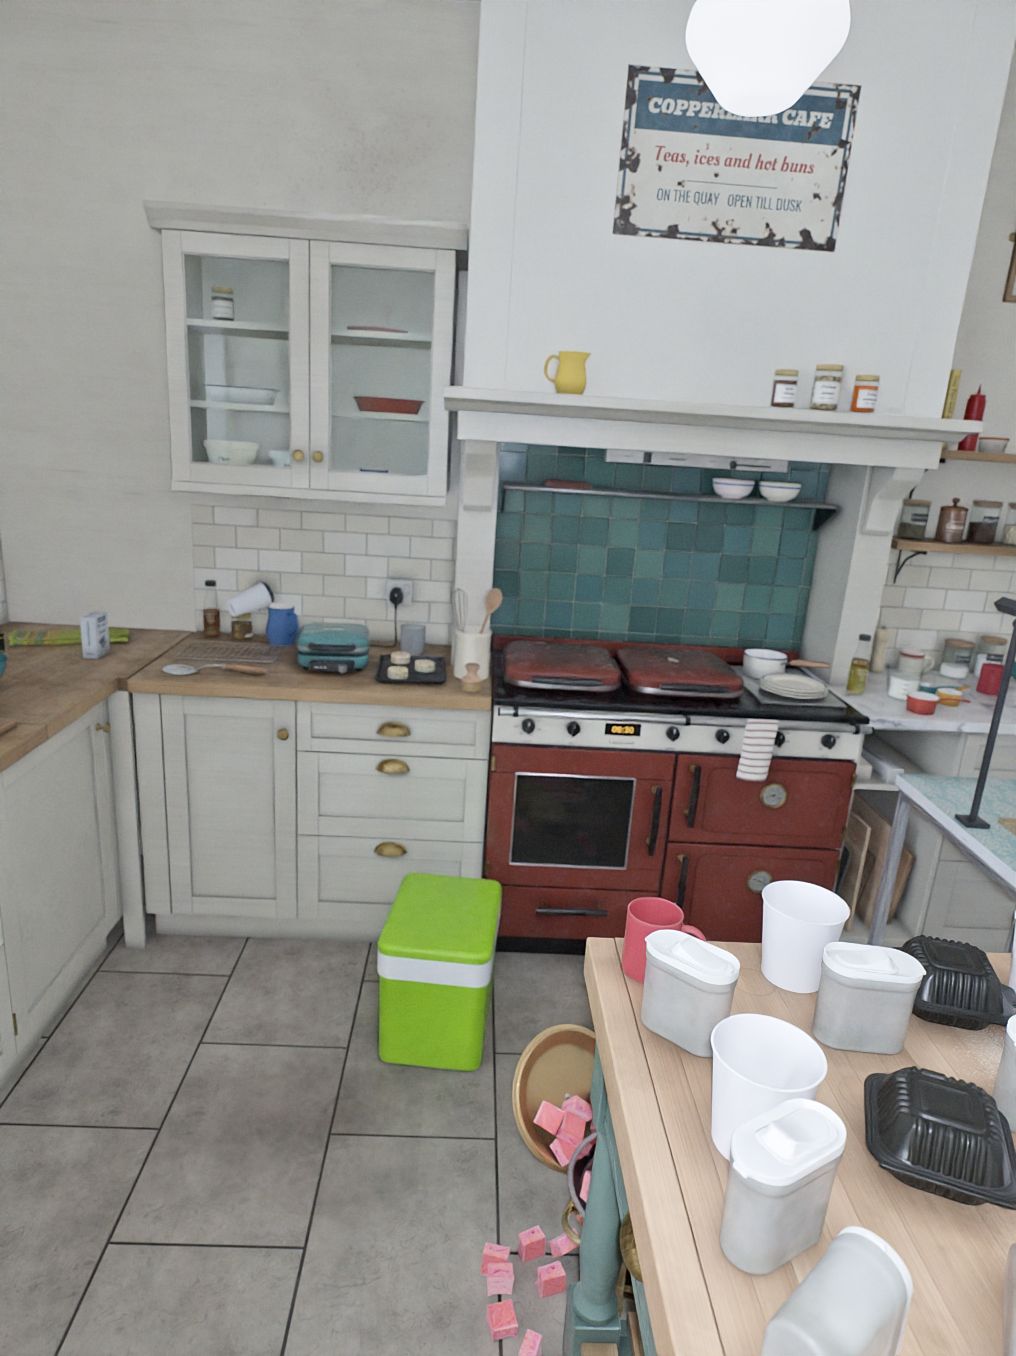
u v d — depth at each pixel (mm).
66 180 2673
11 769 1999
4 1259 1723
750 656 2871
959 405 2930
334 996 2581
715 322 2407
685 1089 1035
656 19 2198
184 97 2618
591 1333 1425
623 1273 1645
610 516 3002
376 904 2742
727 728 2569
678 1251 826
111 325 2794
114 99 2614
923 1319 776
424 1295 1707
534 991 2664
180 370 2529
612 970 1259
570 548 3027
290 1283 1713
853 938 2823
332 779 2625
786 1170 778
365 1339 1617
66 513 2959
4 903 1999
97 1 2543
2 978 2007
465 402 2388
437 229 2405
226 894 2728
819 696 2663
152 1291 1680
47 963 2243
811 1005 1208
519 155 2278
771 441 2485
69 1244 1763
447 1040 2269
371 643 3068
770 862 2679
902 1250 842
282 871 2701
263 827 2665
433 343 2525
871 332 2425
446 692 2549
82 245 2725
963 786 2387
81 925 2436
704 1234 846
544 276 2363
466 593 2769
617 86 2239
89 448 2900
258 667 2592
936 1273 821
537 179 2295
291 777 2612
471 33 2589
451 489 2968
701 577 3068
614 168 2292
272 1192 1912
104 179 2675
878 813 2859
